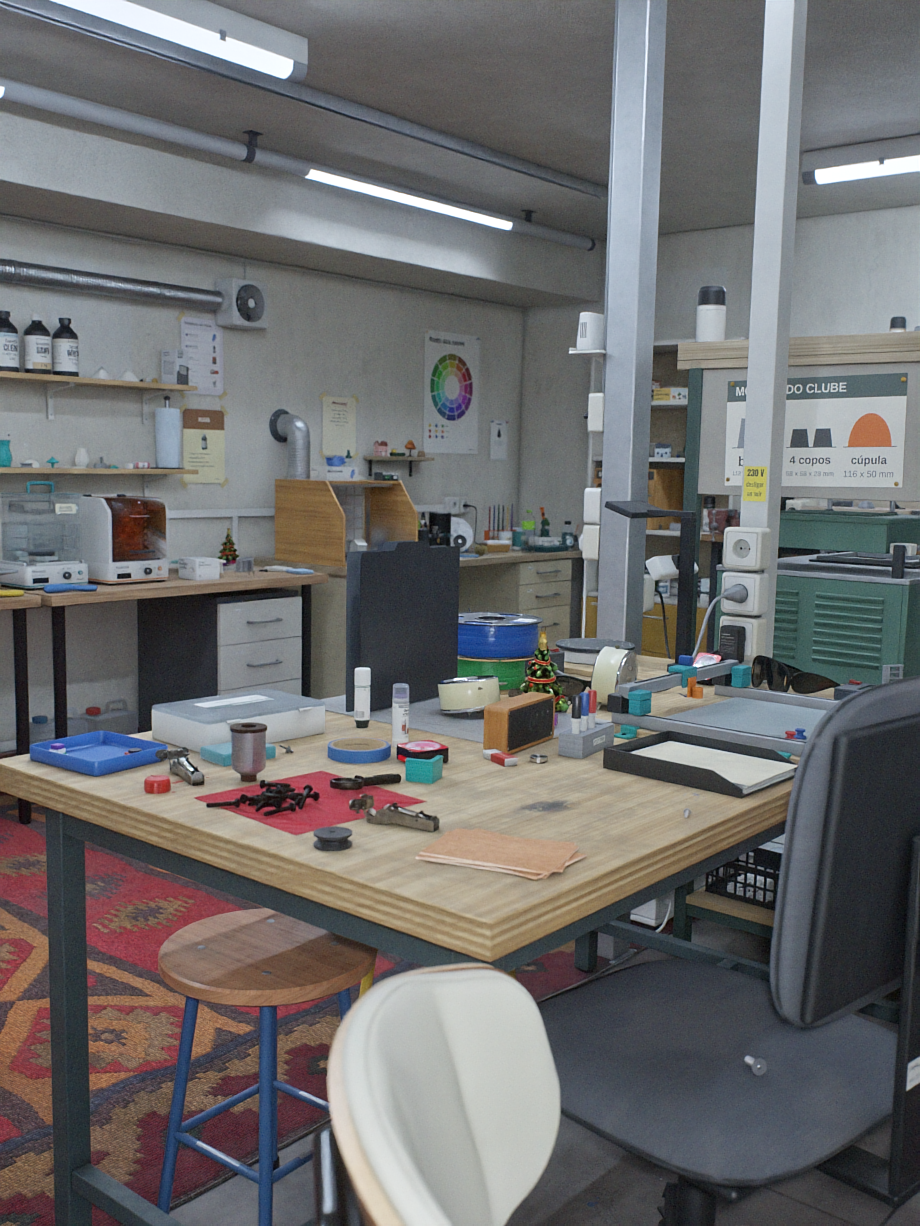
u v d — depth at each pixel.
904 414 2.477
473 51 3.362
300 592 4.988
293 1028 2.542
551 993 2.735
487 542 5.778
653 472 5.735
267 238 4.607
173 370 4.689
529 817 1.505
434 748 1.751
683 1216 1.546
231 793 1.581
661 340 6.006
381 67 3.515
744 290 5.706
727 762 1.740
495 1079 0.991
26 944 2.952
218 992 1.674
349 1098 0.740
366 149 4.448
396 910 1.240
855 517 2.606
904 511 4.725
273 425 5.250
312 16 3.121
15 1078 2.318
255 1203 1.955
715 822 1.500
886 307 5.293
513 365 6.501
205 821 1.460
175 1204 1.939
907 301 5.234
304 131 4.221
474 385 6.264
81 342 4.511
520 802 1.570
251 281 4.948
